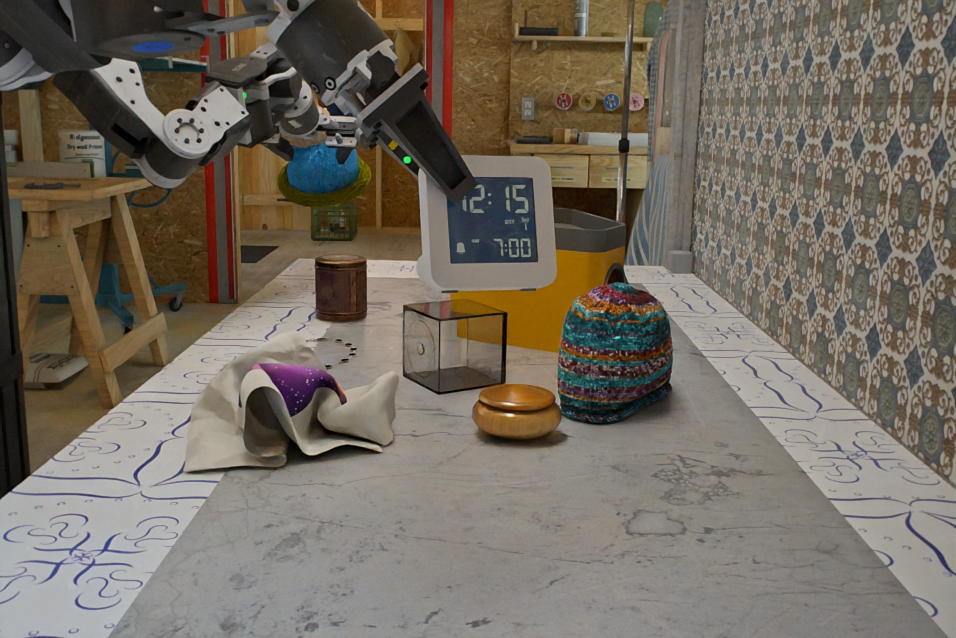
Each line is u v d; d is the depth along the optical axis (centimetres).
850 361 96.0
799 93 113.6
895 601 56.8
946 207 76.7
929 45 80.3
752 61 134.2
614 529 65.9
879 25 90.7
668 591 57.6
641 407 91.8
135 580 58.1
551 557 61.7
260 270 634.2
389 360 108.4
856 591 57.9
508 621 53.9
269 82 119.1
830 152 102.9
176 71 474.0
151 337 386.8
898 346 85.0
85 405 348.8
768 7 127.1
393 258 692.8
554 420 82.3
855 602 56.6
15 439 102.5
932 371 78.5
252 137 121.3
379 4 788.6
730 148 145.2
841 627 53.9
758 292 128.7
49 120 507.8
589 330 87.8
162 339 404.1
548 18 490.3
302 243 759.0
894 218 86.4
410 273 165.1
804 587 58.3
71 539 63.3
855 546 63.9
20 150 520.1
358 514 67.6
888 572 60.4
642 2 487.9
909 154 83.7
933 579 59.9
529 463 77.8
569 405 88.9
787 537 65.1
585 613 54.9
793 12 116.5
